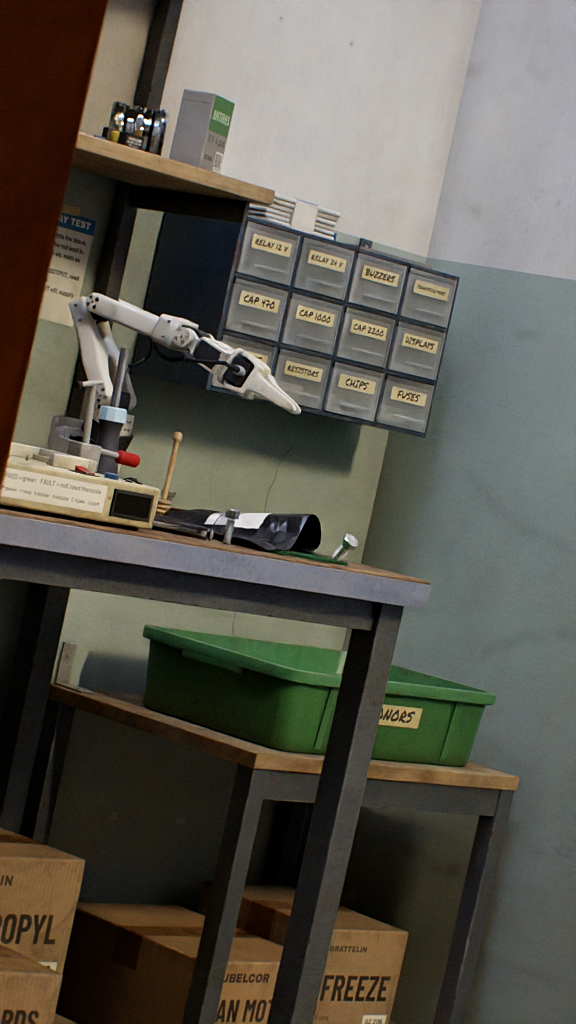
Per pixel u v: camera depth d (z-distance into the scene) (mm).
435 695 3885
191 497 4055
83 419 3843
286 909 4016
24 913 3571
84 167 3704
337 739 3426
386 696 3828
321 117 4105
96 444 3284
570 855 3994
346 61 4121
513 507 4143
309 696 3717
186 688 3822
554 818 4022
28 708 3823
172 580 3160
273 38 4010
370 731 3428
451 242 4287
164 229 3912
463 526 4203
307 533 3386
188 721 3819
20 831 3921
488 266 4231
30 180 780
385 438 4323
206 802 4185
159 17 3829
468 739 3978
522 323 4173
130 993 3805
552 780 4033
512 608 4121
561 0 4196
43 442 3839
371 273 4001
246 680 3747
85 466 3104
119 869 4082
